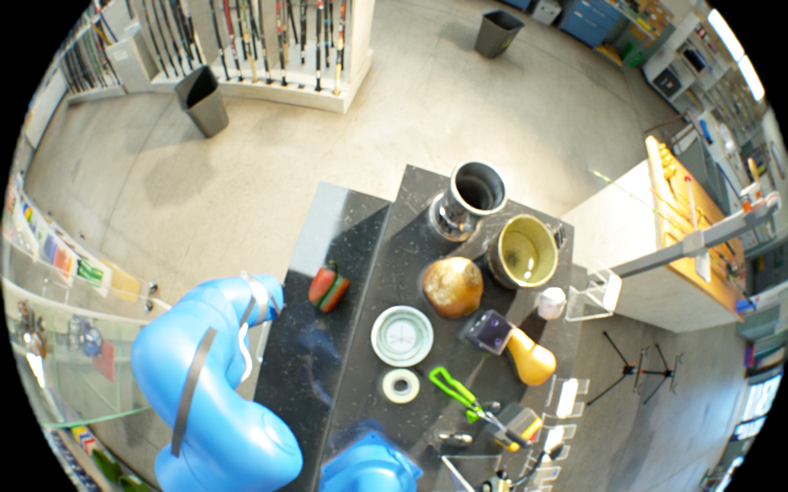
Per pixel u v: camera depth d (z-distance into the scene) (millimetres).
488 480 369
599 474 1414
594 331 1654
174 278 1383
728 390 1824
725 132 1319
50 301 265
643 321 1736
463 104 1894
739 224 325
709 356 1825
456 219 517
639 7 1697
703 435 1594
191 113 1269
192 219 1474
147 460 1028
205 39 1336
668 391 1644
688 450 1524
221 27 1416
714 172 1188
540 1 2178
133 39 980
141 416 1122
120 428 1034
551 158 1901
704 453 1529
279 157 1629
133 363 141
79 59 784
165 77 1510
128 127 1526
